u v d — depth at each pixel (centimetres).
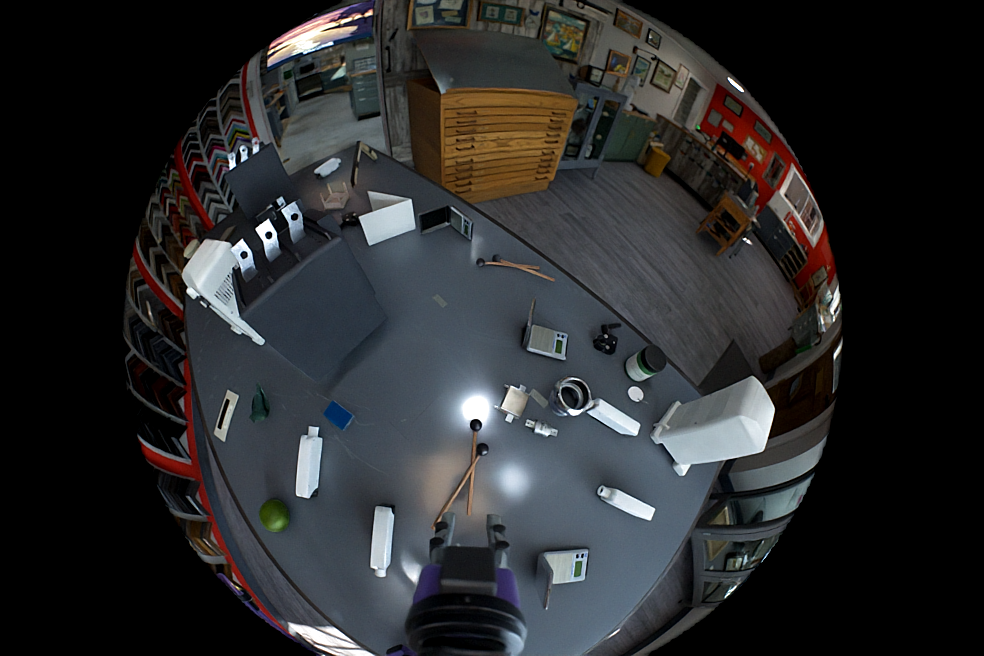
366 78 256.6
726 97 206.3
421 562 34.8
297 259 30.3
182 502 45.5
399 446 44.5
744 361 167.1
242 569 59.4
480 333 57.5
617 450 47.5
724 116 255.6
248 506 32.9
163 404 65.3
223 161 116.0
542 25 129.3
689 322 178.8
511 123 156.9
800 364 111.1
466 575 10.3
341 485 39.5
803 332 149.0
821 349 80.8
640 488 43.7
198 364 44.3
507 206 218.6
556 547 37.9
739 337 180.5
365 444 43.8
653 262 207.6
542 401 51.4
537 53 135.8
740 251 263.8
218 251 32.7
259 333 28.0
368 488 40.1
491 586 9.6
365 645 21.8
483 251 69.8
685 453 41.8
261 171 54.3
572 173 269.5
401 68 142.5
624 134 265.5
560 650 24.6
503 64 127.7
